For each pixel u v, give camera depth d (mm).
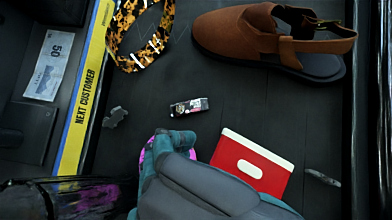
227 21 333
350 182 316
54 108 424
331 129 352
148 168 147
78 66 420
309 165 346
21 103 436
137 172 384
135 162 388
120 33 323
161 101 404
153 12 445
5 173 419
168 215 118
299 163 349
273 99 375
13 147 409
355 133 323
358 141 344
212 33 355
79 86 383
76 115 379
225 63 401
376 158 320
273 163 273
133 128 401
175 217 117
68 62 450
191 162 124
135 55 424
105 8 423
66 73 445
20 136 414
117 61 384
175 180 119
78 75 384
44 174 408
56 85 440
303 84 373
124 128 404
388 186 305
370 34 364
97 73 410
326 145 349
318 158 347
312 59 352
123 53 436
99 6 413
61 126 423
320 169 343
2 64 434
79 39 457
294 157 352
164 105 401
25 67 462
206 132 380
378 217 305
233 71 395
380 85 335
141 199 130
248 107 379
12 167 420
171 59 418
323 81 347
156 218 123
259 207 107
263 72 387
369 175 328
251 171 270
